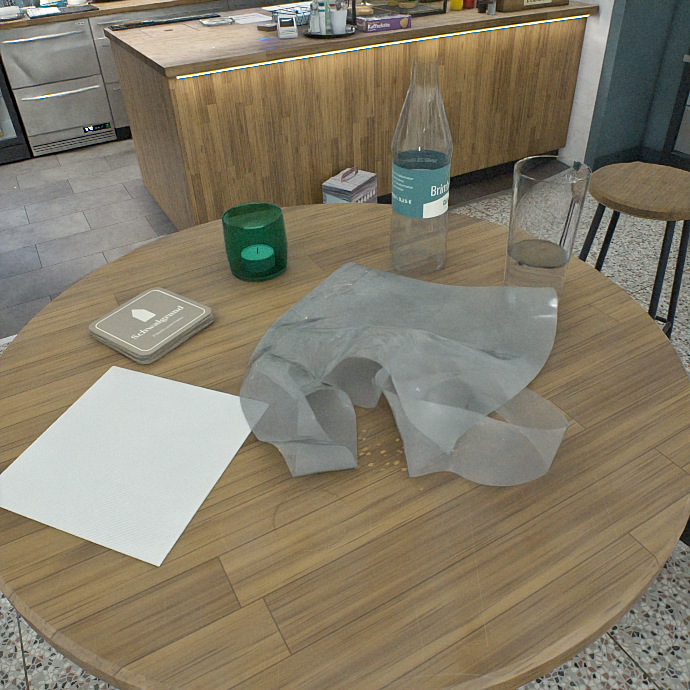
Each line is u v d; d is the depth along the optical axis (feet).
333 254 2.363
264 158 9.190
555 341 1.863
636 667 4.393
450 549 1.292
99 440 1.587
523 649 1.112
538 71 10.938
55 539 1.347
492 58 10.290
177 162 8.939
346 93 9.295
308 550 1.304
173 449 1.552
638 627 4.637
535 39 10.527
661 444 1.505
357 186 9.349
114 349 1.918
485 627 1.150
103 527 1.364
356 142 9.840
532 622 1.153
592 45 10.952
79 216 11.273
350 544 1.312
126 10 13.290
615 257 9.268
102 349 1.921
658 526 1.313
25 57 12.853
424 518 1.359
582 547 1.280
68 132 14.106
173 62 7.831
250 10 11.347
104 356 1.891
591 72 11.169
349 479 1.458
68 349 1.928
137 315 2.004
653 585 4.915
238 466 1.505
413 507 1.385
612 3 10.310
